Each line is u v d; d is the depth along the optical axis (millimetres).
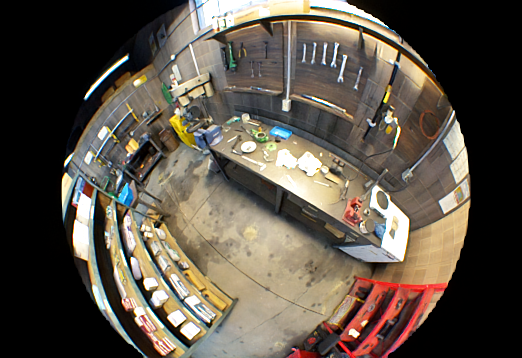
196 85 863
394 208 768
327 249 1421
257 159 1014
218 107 1445
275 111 1056
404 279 427
